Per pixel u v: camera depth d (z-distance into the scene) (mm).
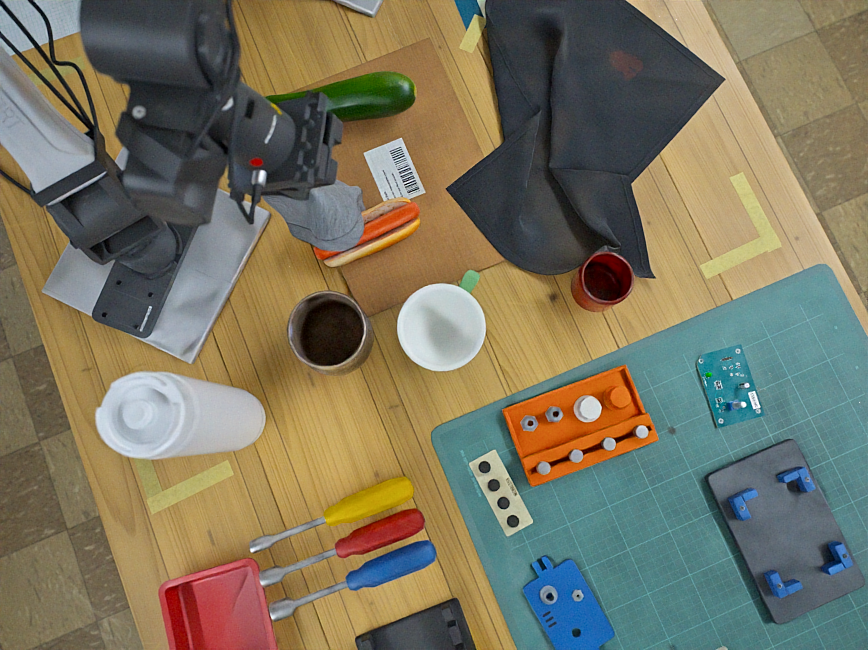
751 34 1794
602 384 751
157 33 394
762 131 802
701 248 780
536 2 831
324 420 756
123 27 394
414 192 793
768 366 755
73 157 604
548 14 813
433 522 736
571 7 827
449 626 693
